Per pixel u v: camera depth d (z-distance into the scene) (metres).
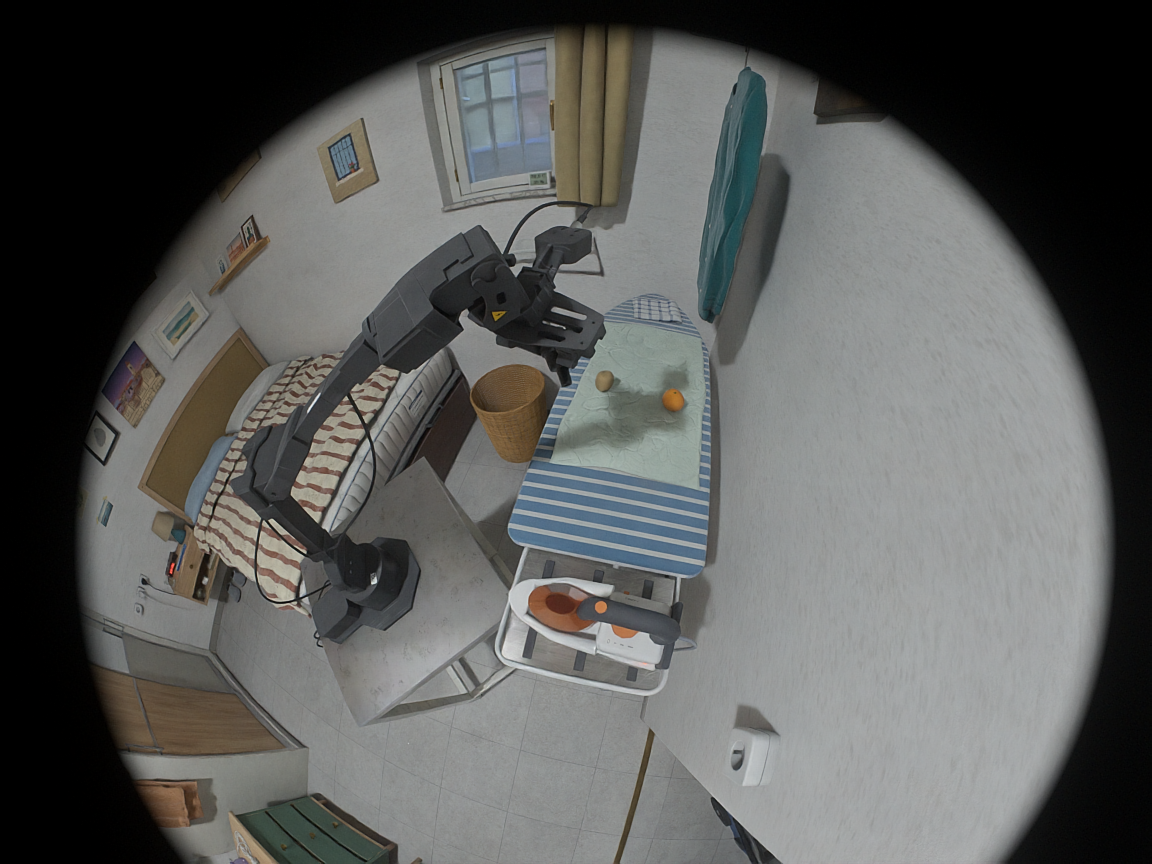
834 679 0.236
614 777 1.105
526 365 1.376
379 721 0.541
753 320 0.608
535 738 1.168
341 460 0.940
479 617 0.574
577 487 0.585
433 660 0.540
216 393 0.904
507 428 1.362
